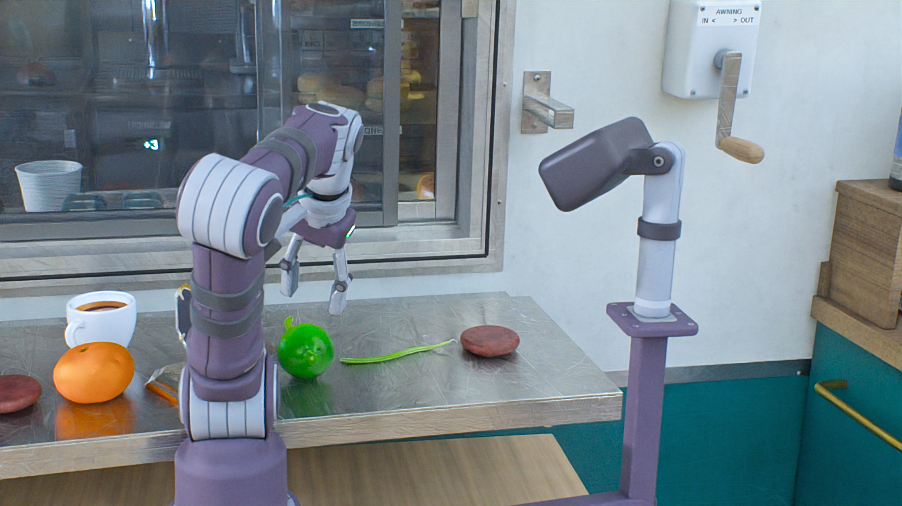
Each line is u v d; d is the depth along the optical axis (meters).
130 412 0.992
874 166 1.508
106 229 1.281
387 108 1.320
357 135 0.862
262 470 0.815
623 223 1.442
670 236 0.840
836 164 1.493
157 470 1.224
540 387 1.067
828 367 1.523
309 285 1.360
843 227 1.481
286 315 1.238
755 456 1.600
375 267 1.326
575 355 1.148
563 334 1.205
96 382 0.987
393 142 1.335
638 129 0.866
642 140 0.862
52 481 1.199
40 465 0.940
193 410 0.794
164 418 0.982
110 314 1.080
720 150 1.445
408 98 1.725
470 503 1.170
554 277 1.441
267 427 0.816
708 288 1.502
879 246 1.412
